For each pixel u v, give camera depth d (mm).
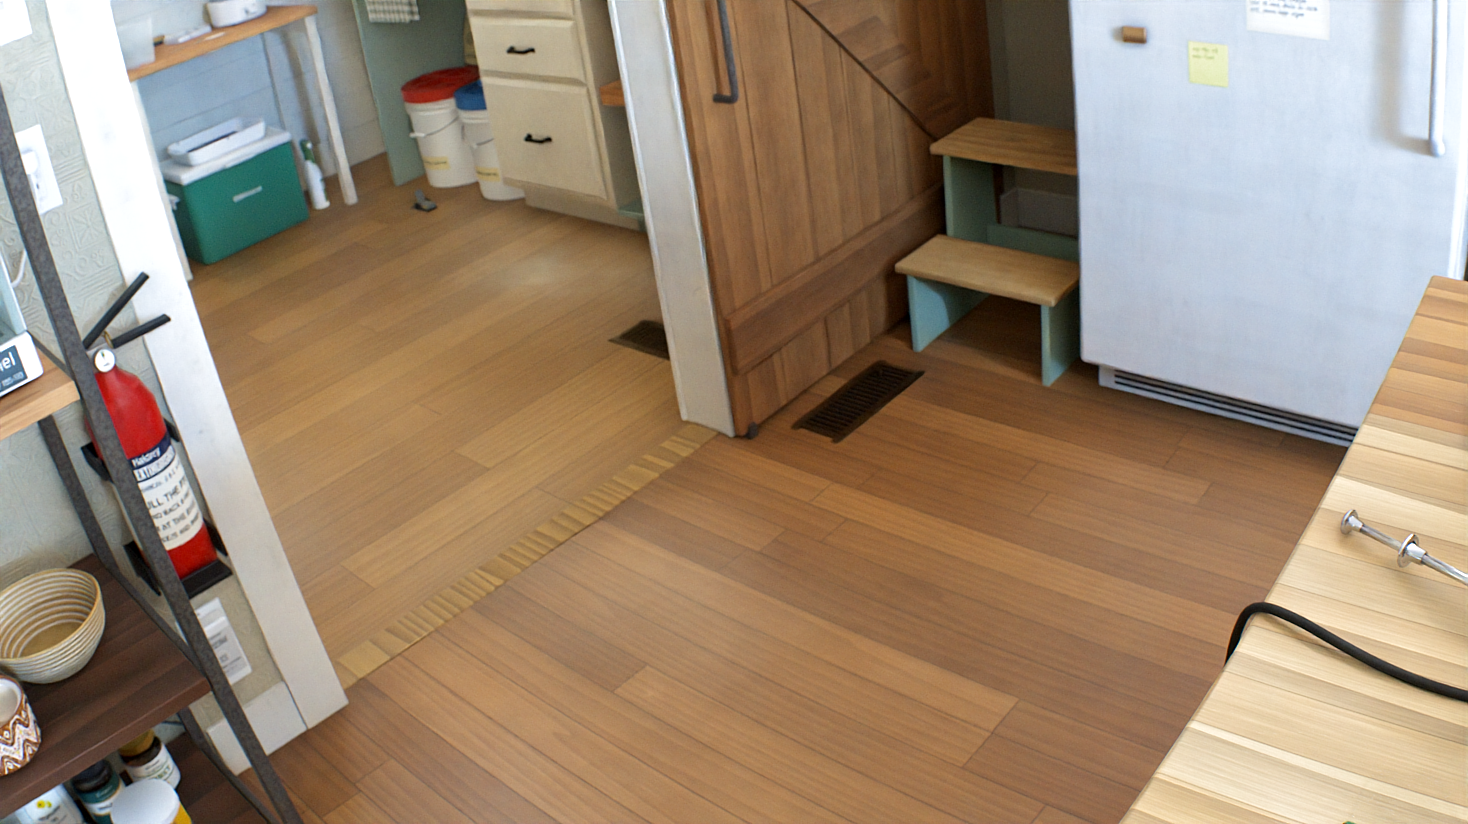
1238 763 506
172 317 1574
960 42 2872
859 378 2680
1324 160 1870
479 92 4011
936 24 2781
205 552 1562
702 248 2367
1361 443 715
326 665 1863
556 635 2028
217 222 3966
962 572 2029
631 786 1681
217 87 4257
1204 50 1951
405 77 4366
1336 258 1920
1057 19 2984
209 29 3980
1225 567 1903
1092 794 1523
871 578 2055
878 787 1613
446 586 2191
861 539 2161
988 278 2551
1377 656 544
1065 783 1553
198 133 4113
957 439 2409
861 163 2654
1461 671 516
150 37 4007
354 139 4763
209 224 3944
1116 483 2182
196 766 1593
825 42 2486
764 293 2479
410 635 2061
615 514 2344
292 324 3407
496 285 3451
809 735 1732
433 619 2097
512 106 3699
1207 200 2063
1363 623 569
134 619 1368
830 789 1625
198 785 1554
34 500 1457
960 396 2556
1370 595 587
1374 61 1737
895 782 1617
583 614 2072
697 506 2332
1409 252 1815
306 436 2786
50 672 1219
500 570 2213
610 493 2406
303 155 4599
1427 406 734
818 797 1614
